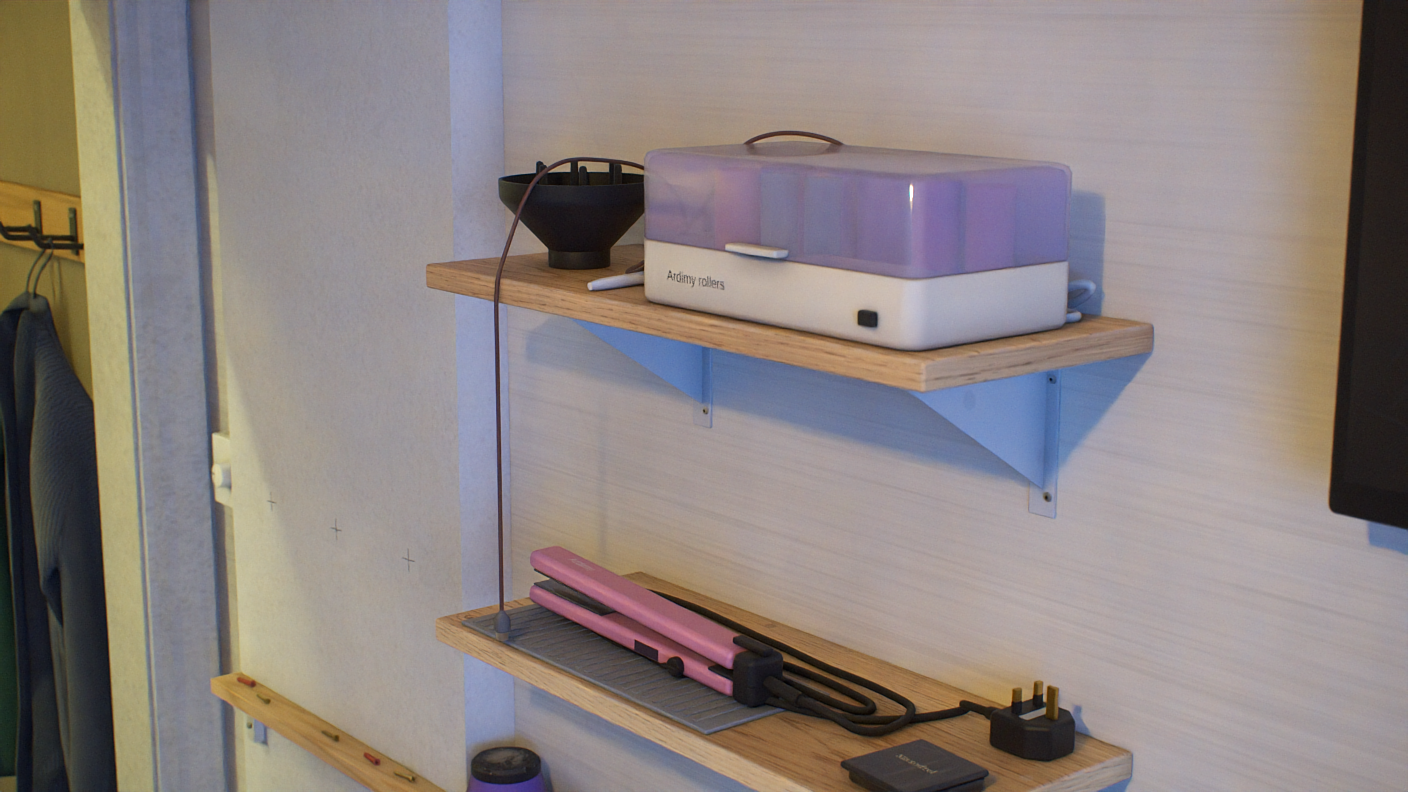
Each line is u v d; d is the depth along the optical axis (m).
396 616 1.998
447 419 1.870
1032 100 1.331
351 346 2.000
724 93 1.582
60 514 2.485
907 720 1.367
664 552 1.724
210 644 2.460
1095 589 1.342
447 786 1.959
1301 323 1.187
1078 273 1.318
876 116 1.450
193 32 2.329
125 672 2.485
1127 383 1.297
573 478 1.821
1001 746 1.329
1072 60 1.299
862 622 1.532
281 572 2.193
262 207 2.116
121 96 2.285
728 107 1.580
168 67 2.309
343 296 2.000
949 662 1.462
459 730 1.927
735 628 1.583
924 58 1.404
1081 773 1.298
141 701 2.455
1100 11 1.276
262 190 2.111
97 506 2.549
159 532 2.400
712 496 1.661
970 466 1.420
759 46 1.542
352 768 2.030
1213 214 1.227
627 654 1.515
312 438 2.093
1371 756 1.187
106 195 2.340
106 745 2.557
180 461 2.398
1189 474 1.267
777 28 1.522
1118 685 1.336
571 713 1.874
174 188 2.338
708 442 1.656
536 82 1.787
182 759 2.467
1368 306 1.067
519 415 1.879
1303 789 1.229
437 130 1.818
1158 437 1.283
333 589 2.099
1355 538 1.177
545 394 1.840
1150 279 1.272
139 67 2.292
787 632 1.582
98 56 2.306
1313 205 1.171
